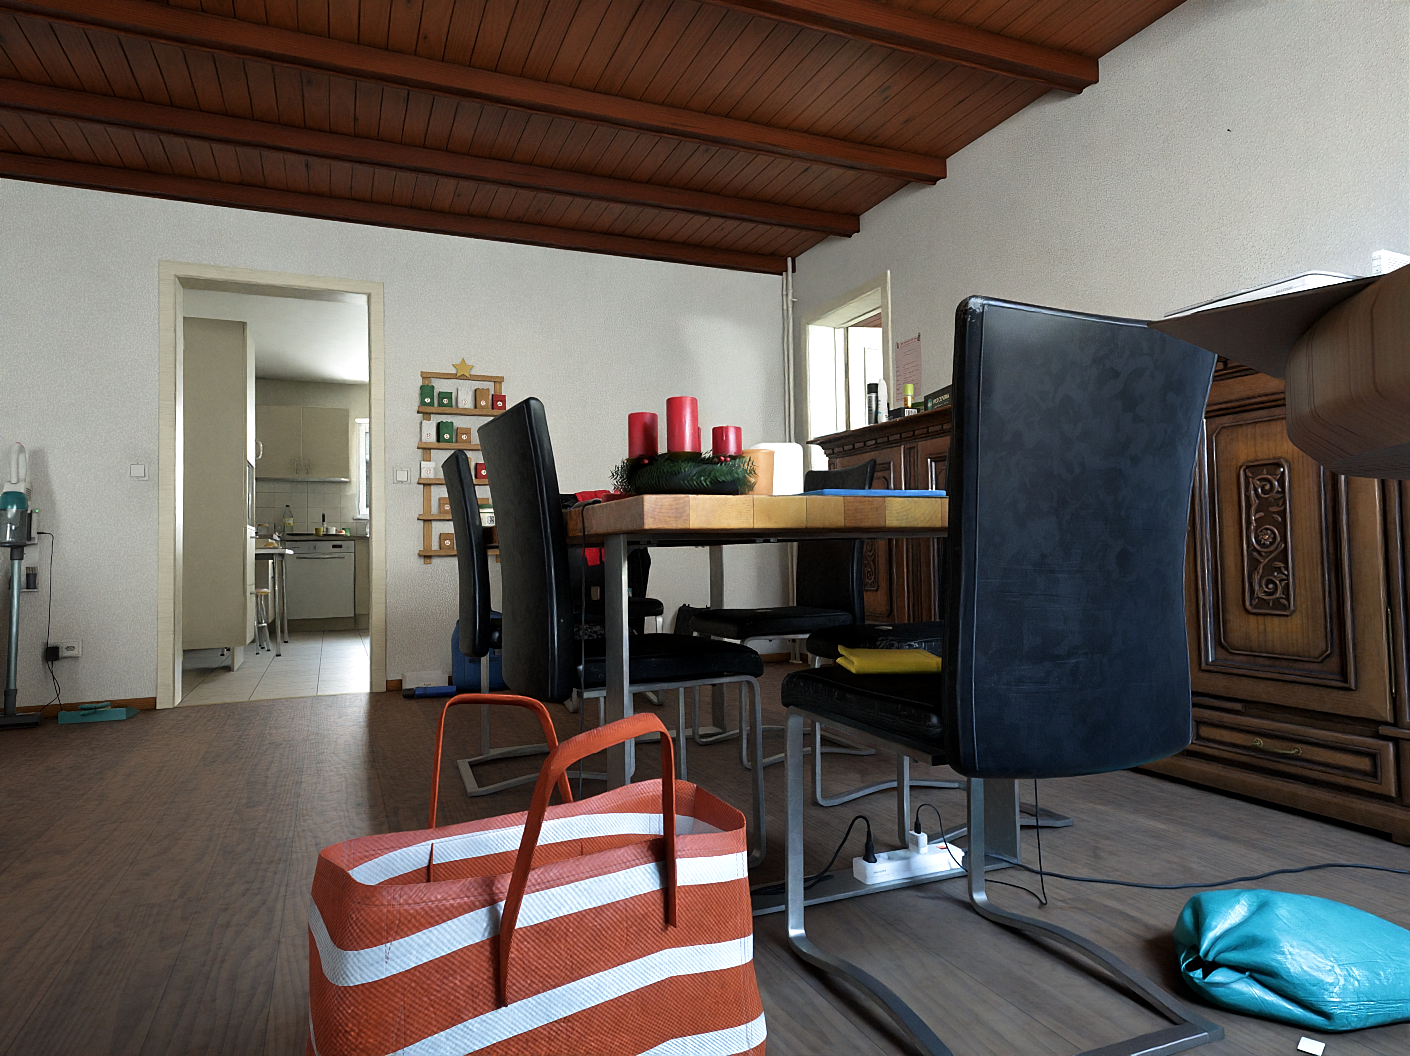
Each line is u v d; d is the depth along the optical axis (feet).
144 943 5.163
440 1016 2.534
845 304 15.982
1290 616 7.190
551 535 5.602
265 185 13.987
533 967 2.691
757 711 6.187
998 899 5.538
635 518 4.386
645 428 4.748
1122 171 10.468
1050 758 3.645
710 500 4.412
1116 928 5.106
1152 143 10.094
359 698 13.979
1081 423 3.662
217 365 17.882
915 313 14.132
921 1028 3.867
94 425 13.303
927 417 11.283
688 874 3.020
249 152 12.842
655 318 16.873
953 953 4.812
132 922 5.468
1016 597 3.630
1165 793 7.856
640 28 9.959
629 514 4.474
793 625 9.120
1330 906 4.482
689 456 4.481
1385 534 6.600
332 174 13.590
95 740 11.126
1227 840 6.599
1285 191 8.710
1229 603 7.667
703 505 4.396
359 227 14.869
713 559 10.913
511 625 6.191
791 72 10.921
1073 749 3.685
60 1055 4.025
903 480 11.995
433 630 15.051
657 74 10.905
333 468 28.393
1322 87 8.404
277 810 7.811
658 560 16.688
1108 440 3.726
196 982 4.668
